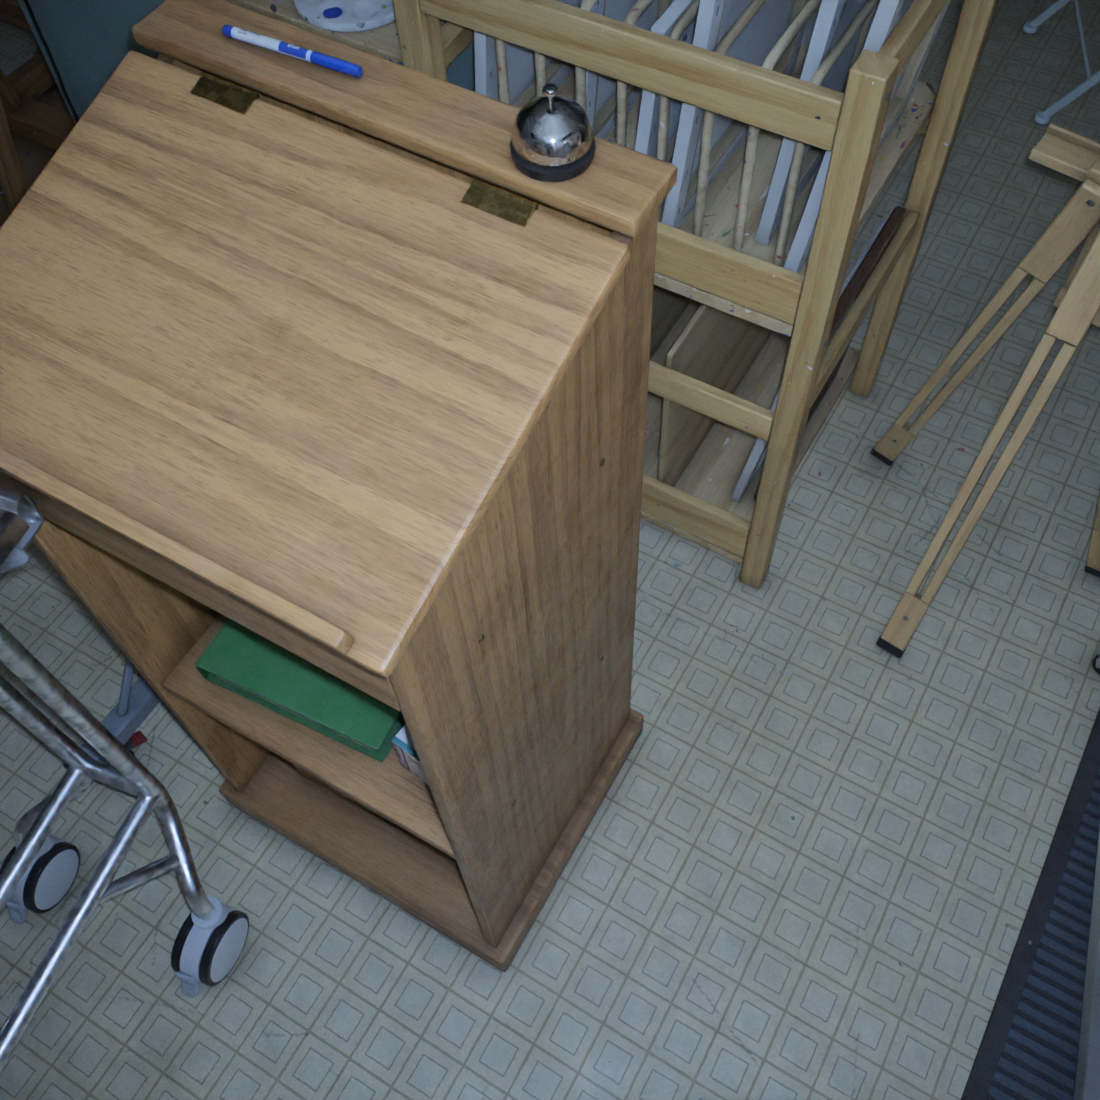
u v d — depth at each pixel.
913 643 1.895
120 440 0.866
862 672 1.868
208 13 0.992
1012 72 2.688
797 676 1.867
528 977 1.626
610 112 1.599
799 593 1.951
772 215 1.458
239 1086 1.562
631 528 1.266
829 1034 1.577
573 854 1.718
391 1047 1.582
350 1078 1.563
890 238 1.746
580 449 0.982
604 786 1.716
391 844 1.673
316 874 1.713
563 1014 1.598
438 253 0.875
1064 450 2.099
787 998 1.602
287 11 1.533
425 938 1.658
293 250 0.897
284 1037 1.593
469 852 1.230
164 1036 1.599
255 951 1.656
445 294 0.862
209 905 1.539
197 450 0.853
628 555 1.308
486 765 1.143
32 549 2.042
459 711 0.990
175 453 0.855
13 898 1.623
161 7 0.999
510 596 0.981
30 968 1.653
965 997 1.598
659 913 1.668
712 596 1.953
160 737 1.840
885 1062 1.556
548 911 1.674
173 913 1.689
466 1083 1.555
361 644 0.781
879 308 1.990
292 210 0.910
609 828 1.738
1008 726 1.812
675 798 1.760
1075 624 1.906
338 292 0.878
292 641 0.917
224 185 0.929
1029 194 2.465
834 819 1.737
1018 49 2.734
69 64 1.901
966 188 2.481
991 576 1.960
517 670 1.098
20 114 2.582
